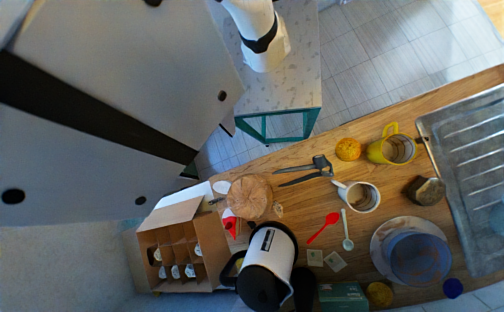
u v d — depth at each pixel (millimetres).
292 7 512
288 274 356
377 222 431
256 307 326
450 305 341
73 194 55
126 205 79
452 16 969
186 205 770
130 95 52
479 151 349
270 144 1460
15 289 536
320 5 1268
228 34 598
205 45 61
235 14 342
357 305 377
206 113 84
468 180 358
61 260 753
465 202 359
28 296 571
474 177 351
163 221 737
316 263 484
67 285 734
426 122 391
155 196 93
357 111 1217
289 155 522
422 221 378
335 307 395
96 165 56
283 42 466
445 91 376
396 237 377
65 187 51
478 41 913
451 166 374
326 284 464
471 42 932
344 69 1251
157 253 785
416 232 349
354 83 1225
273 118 1454
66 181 50
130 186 74
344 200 403
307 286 427
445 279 365
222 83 80
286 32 510
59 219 55
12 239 597
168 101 64
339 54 1264
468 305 314
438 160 380
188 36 54
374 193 376
